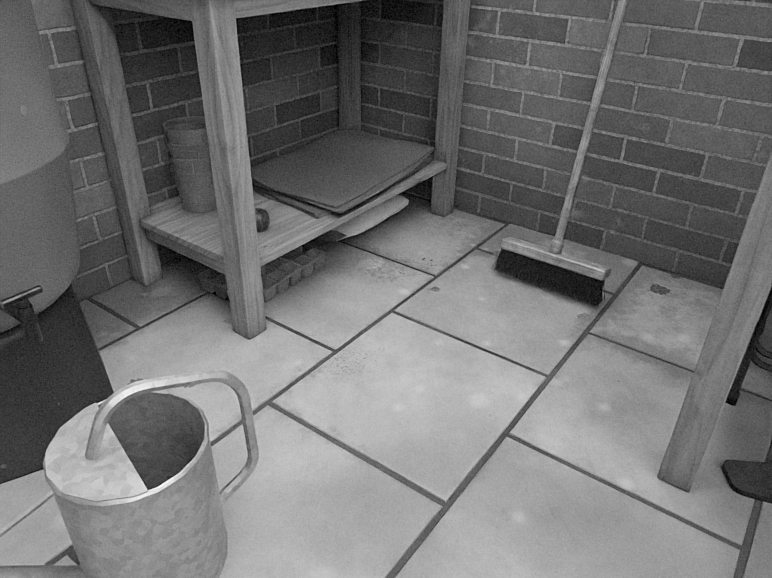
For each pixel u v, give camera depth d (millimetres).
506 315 1672
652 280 1850
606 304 1737
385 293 1753
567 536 1083
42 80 994
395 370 1462
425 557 1042
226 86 1239
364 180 1868
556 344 1566
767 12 1496
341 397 1377
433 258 1934
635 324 1649
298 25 1999
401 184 1917
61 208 1074
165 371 1440
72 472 831
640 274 1879
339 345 1543
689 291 1800
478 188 2183
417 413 1339
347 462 1217
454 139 2066
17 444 1139
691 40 1614
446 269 1886
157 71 1647
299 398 1370
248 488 1157
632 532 1093
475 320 1648
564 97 1871
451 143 2058
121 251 1735
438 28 2021
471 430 1299
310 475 1187
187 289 1748
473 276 1845
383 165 1982
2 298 1004
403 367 1473
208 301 1699
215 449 1237
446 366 1480
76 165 1550
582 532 1090
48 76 1033
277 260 1819
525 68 1905
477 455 1239
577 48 1790
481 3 1902
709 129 1675
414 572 1018
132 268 1756
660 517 1121
